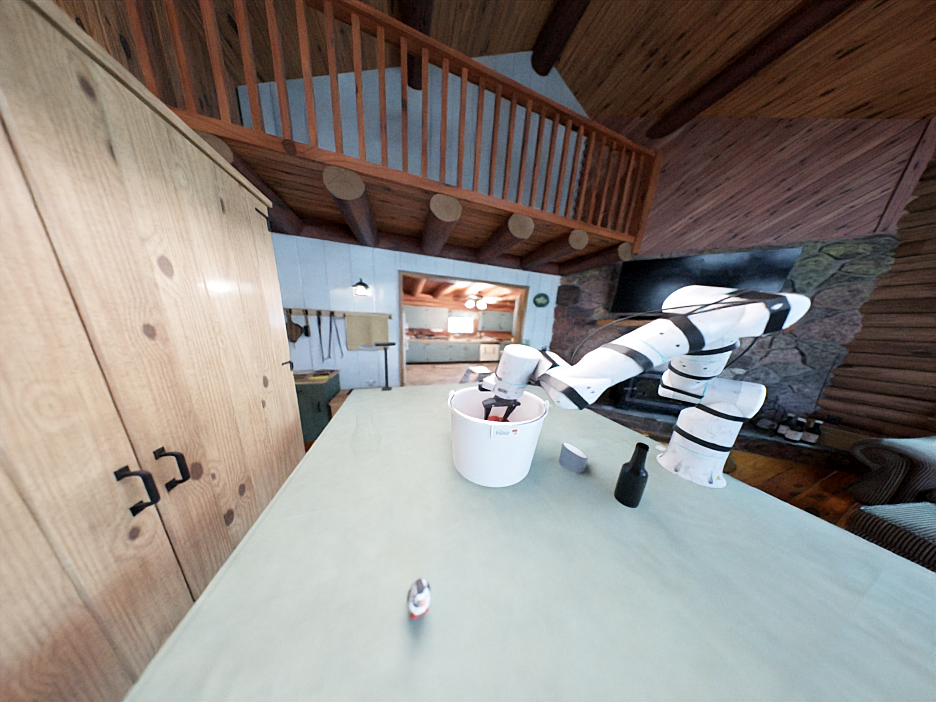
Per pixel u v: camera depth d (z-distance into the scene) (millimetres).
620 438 847
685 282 2109
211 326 538
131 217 382
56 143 300
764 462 1827
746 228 2004
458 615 311
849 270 1772
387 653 273
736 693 254
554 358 536
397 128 1823
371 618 304
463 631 295
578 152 1607
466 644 283
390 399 1169
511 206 1522
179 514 456
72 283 314
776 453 1890
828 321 1869
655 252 2312
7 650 258
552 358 535
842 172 1722
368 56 1588
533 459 689
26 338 274
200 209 513
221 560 557
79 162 321
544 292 2730
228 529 583
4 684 256
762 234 1968
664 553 411
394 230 1949
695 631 305
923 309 1581
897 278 1661
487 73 1265
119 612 359
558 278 2746
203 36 1219
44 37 291
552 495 543
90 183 332
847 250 1755
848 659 284
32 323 279
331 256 1885
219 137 998
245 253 658
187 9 1117
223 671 254
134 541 380
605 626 306
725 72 1640
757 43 1500
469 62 1221
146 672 251
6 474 261
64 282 305
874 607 341
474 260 2318
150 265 411
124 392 369
